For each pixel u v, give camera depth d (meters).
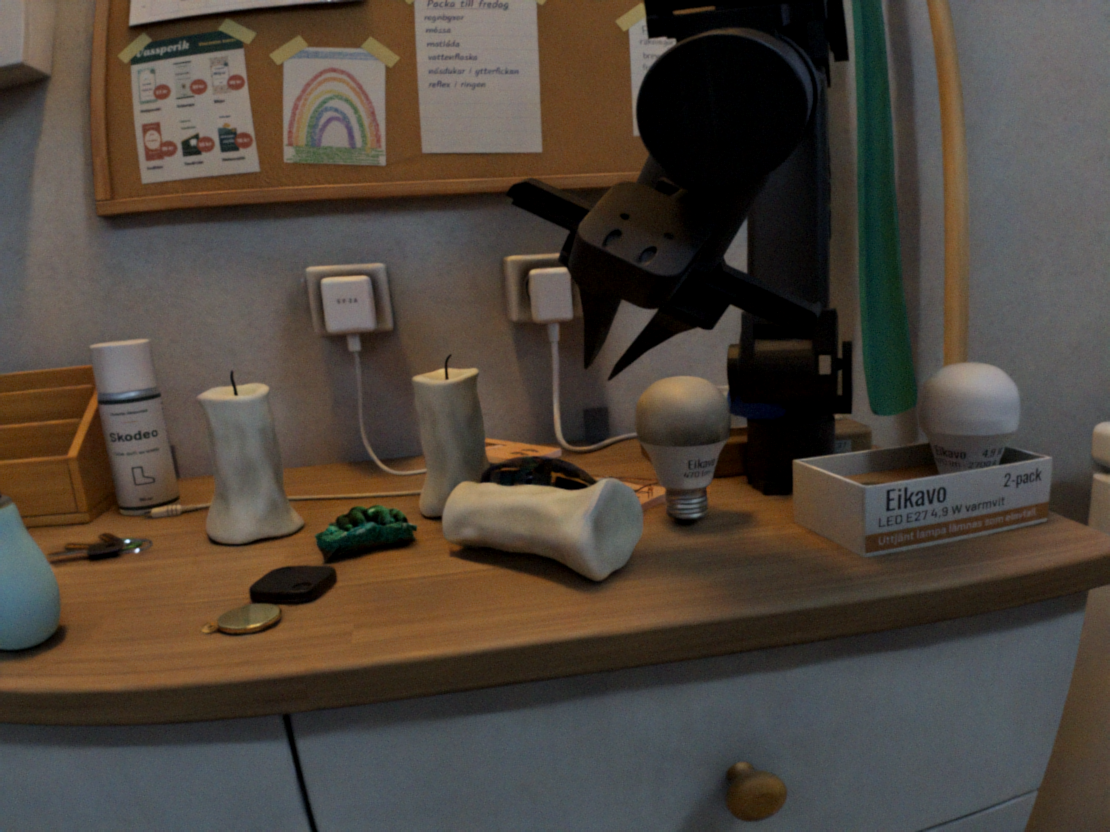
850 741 0.447
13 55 0.576
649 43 0.730
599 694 0.414
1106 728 0.768
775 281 0.546
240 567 0.500
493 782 0.414
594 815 0.428
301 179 0.704
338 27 0.683
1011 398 0.473
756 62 0.283
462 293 0.759
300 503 0.636
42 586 0.385
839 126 0.788
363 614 0.420
